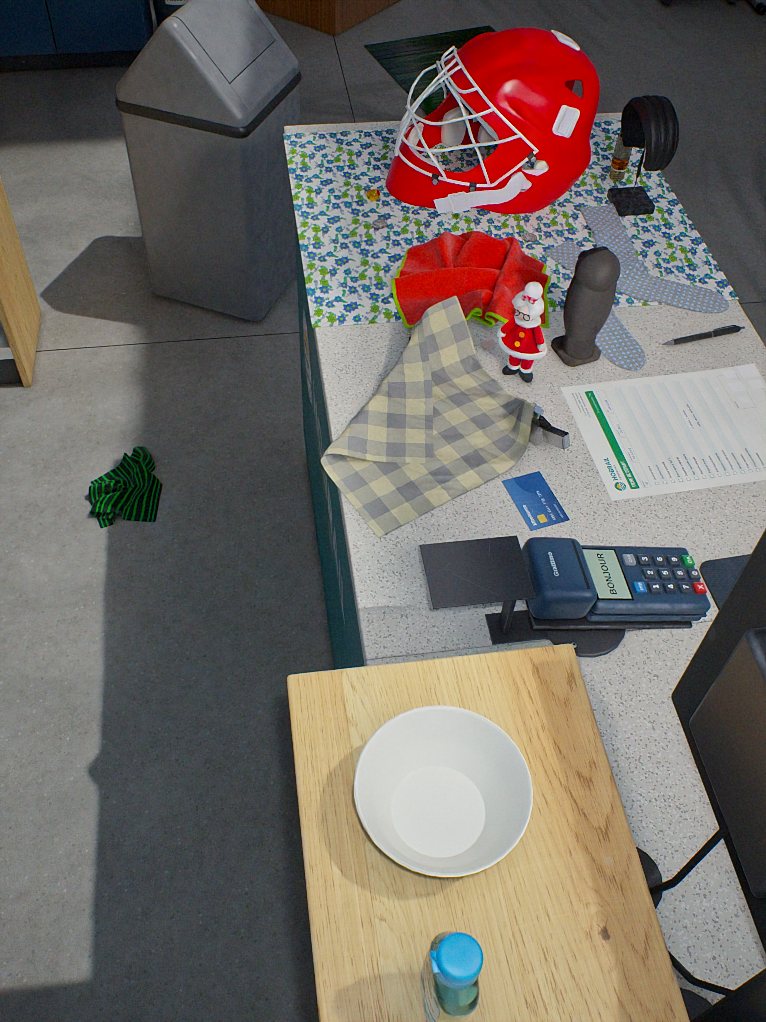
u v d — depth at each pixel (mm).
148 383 2611
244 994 1638
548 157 1494
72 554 2230
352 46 3966
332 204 1578
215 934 1700
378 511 1156
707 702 692
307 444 2230
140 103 2349
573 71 1459
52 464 2409
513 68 1430
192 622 2122
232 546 2262
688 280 1477
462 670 792
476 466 1209
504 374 1320
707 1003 809
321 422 1619
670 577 1012
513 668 795
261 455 2453
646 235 1552
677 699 836
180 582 2190
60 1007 1613
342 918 662
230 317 2803
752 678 622
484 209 1557
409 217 1561
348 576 1326
